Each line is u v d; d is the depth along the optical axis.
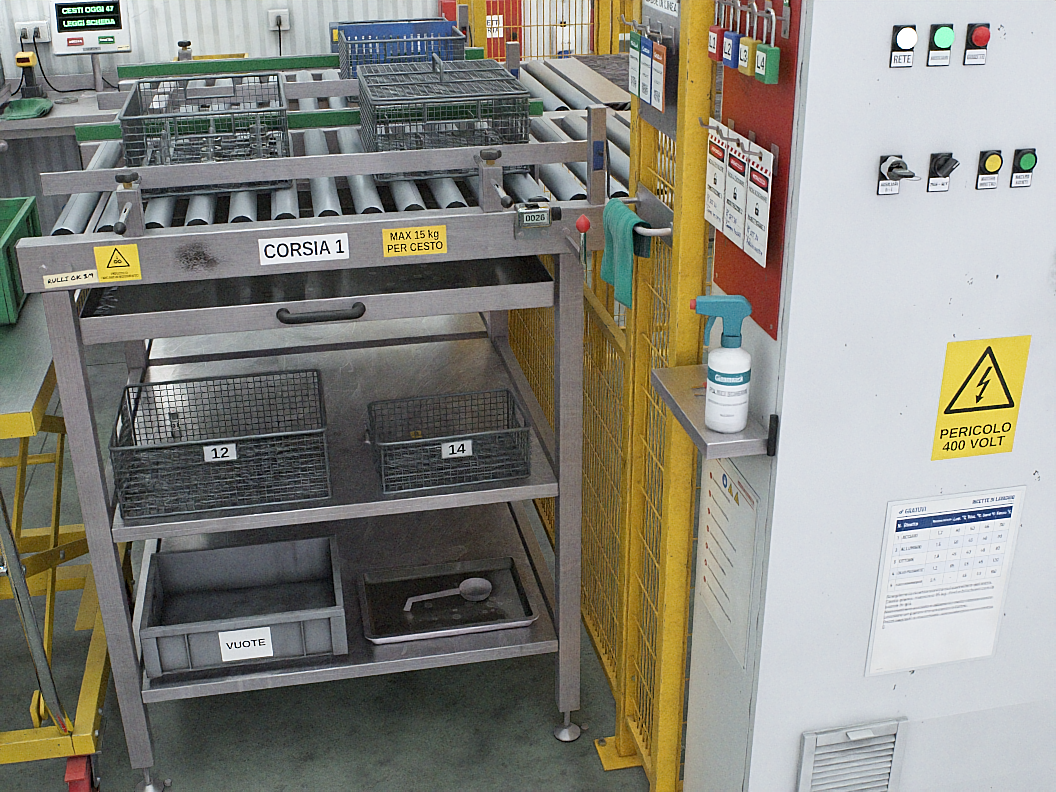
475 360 2.919
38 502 3.605
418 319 3.177
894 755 1.921
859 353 1.619
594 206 2.140
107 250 1.999
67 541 3.065
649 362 2.136
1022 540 1.809
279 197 2.179
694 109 1.760
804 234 1.532
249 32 5.015
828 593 1.774
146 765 2.431
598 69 3.403
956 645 1.866
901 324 1.614
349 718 2.695
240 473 2.403
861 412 1.658
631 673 2.463
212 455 2.218
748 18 1.548
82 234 2.022
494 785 2.497
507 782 2.505
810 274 1.556
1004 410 1.705
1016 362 1.676
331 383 2.803
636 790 2.478
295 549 2.654
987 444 1.723
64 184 2.124
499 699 2.753
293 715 2.705
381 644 2.498
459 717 2.696
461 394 2.482
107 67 4.957
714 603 1.987
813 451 1.668
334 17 5.053
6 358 2.282
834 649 1.821
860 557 1.759
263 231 2.039
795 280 1.556
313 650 2.444
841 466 1.687
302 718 2.696
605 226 2.020
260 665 2.435
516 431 2.328
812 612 1.783
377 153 2.214
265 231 2.040
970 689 1.914
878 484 1.713
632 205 2.080
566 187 2.228
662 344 2.053
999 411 1.704
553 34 5.250
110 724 2.677
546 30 5.256
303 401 2.530
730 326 1.638
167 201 2.183
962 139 1.522
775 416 1.643
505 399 2.712
